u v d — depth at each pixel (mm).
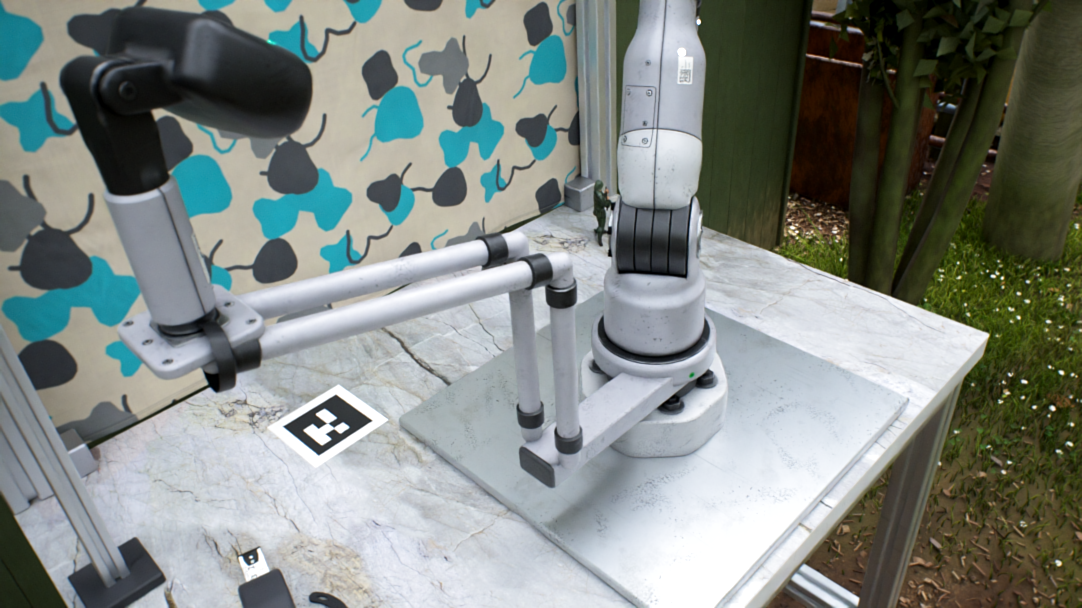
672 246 694
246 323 437
